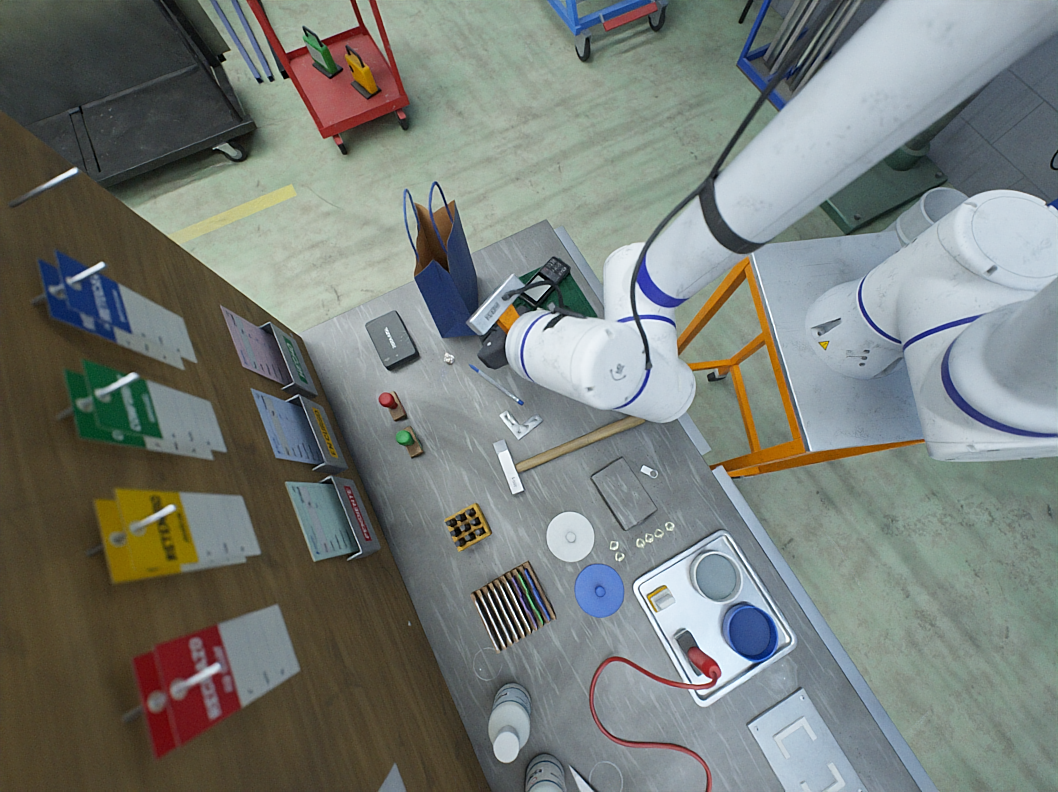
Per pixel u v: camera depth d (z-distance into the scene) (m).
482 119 2.143
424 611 0.687
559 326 0.472
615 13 2.122
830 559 1.542
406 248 1.933
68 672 0.214
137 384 0.310
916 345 0.587
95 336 0.338
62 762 0.195
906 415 0.754
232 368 0.516
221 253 1.936
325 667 0.404
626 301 0.553
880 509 1.589
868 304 0.675
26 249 0.317
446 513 0.730
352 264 1.912
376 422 0.777
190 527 0.291
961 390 0.476
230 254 1.934
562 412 0.779
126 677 0.238
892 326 0.654
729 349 1.777
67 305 0.304
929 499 1.598
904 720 1.400
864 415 0.754
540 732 0.639
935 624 1.479
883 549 1.550
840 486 1.615
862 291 0.690
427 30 2.325
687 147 2.079
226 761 0.268
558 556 0.703
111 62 1.886
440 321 0.764
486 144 2.097
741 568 0.697
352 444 0.766
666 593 0.671
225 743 0.273
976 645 1.460
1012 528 1.566
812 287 0.827
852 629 1.477
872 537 1.562
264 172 2.063
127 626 0.252
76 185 0.408
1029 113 1.672
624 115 2.140
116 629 0.245
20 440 0.247
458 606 0.689
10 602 0.206
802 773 0.616
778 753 0.623
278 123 2.149
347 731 0.389
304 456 0.571
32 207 0.342
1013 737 1.384
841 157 0.313
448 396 0.790
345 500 0.584
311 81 2.028
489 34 2.311
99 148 1.909
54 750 0.195
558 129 2.119
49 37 1.726
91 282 0.318
